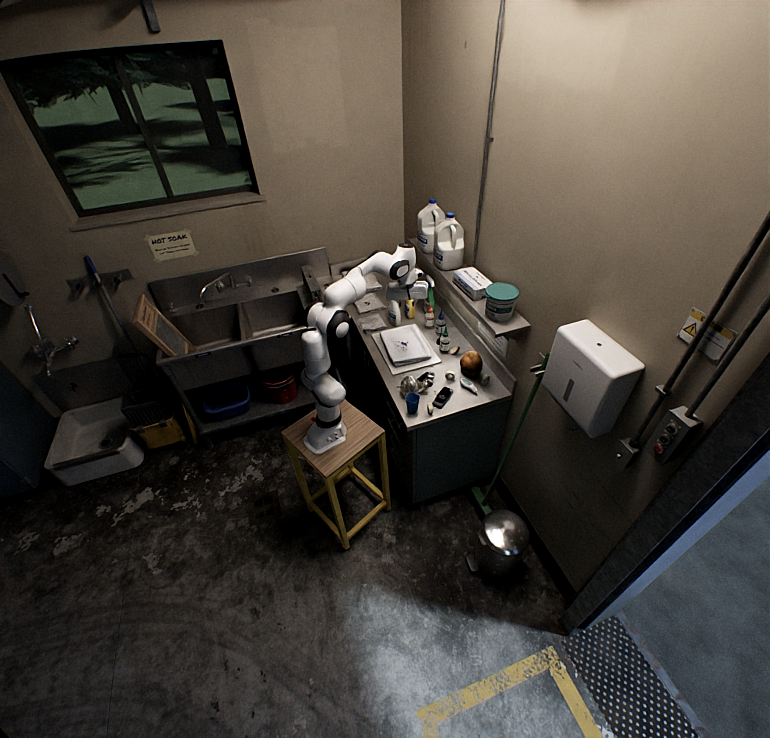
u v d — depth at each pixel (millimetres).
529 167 1550
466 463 2395
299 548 2406
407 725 1784
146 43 1944
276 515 2570
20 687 1914
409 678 1912
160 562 2366
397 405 2069
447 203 2283
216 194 2585
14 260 2320
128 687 1917
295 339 2639
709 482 1046
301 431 2034
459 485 2546
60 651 2035
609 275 1317
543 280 1650
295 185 2602
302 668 1956
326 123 2436
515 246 1773
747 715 1749
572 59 1234
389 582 2245
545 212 1532
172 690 1904
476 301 1968
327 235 2894
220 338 2956
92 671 1968
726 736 1701
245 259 2797
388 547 2394
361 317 2667
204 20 1964
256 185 2634
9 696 1881
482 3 1559
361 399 3316
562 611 2103
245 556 2379
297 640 2046
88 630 2106
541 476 2065
